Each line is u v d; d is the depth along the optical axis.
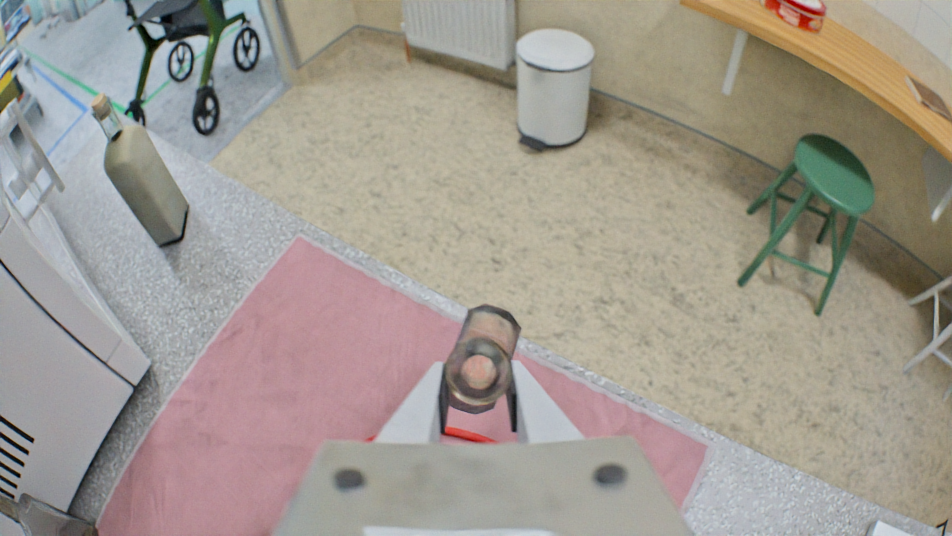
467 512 0.076
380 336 0.385
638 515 0.072
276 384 0.365
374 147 1.811
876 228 1.401
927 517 0.872
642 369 1.311
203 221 0.461
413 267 1.518
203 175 0.500
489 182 1.688
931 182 0.966
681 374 1.294
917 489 0.952
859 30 0.954
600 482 0.082
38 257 0.217
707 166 1.707
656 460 0.322
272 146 1.863
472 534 0.069
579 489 0.081
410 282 0.411
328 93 2.026
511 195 1.653
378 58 2.151
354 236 1.592
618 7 1.453
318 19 1.938
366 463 0.091
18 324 0.208
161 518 0.296
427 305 0.398
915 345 1.245
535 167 1.718
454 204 1.642
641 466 0.087
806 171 1.090
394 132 1.850
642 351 1.339
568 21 1.608
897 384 1.181
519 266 1.505
